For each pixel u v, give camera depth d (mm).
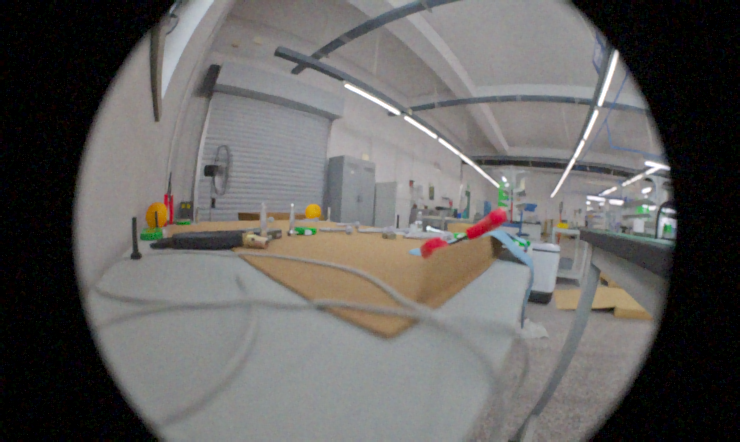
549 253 1694
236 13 1990
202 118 2385
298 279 156
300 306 114
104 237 110
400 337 93
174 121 865
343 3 2354
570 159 3876
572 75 2703
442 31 2982
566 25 1428
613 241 186
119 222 167
